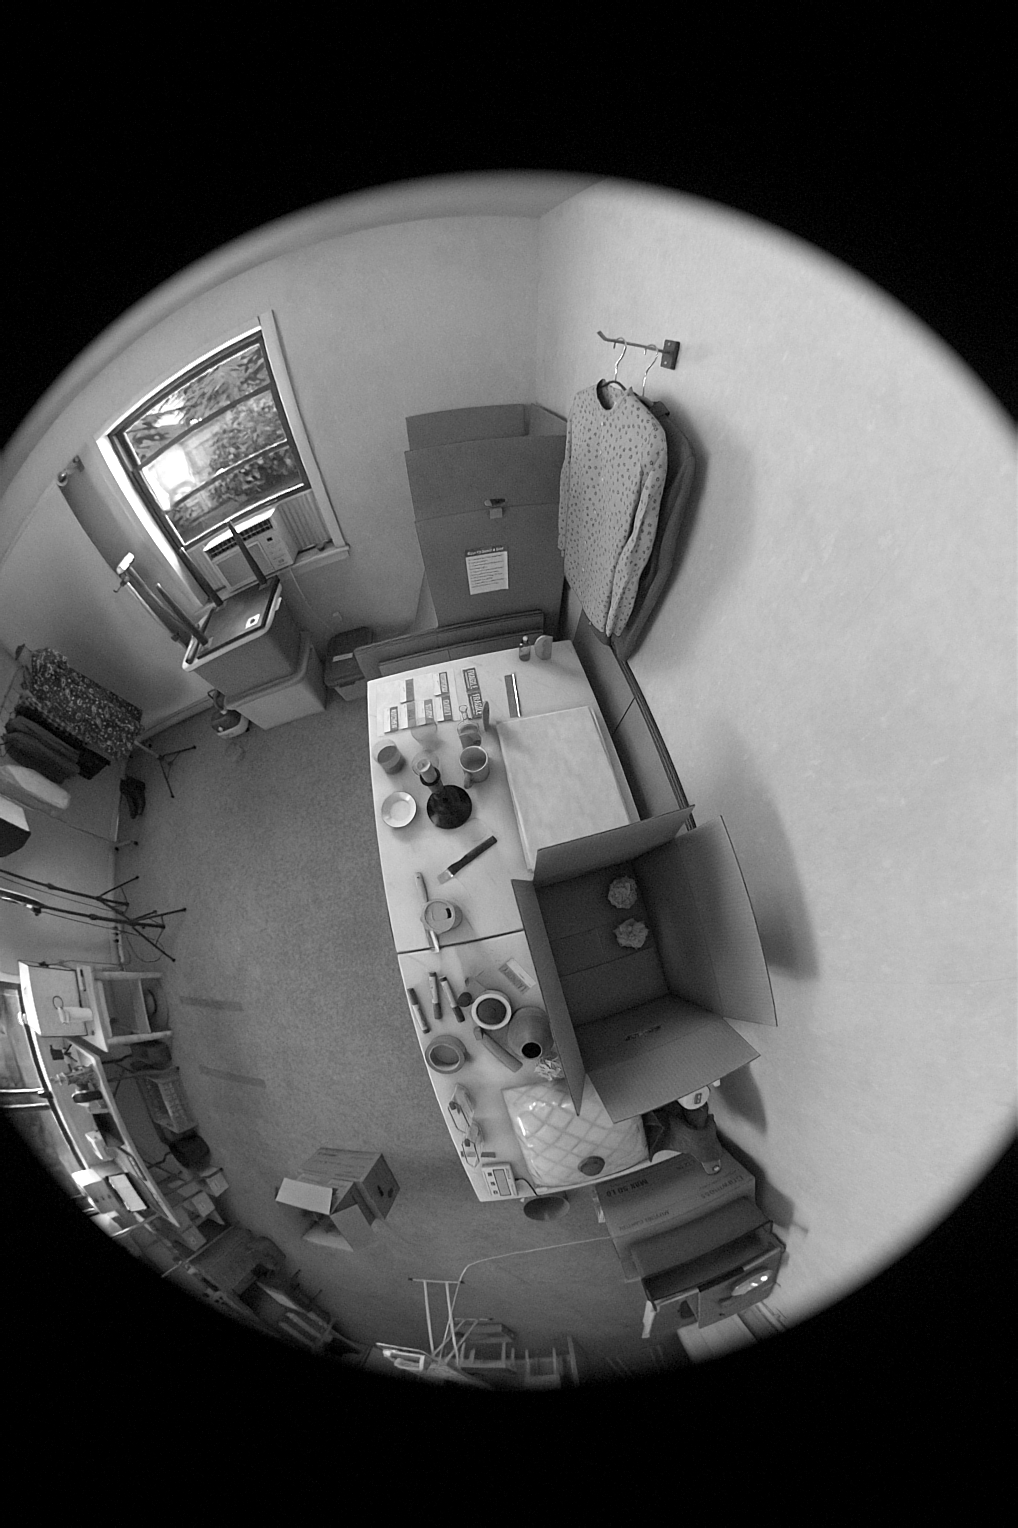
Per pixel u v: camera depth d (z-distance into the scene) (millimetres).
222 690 1485
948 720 190
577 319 399
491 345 643
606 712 1228
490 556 1112
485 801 1017
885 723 291
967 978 130
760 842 614
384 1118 1165
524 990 828
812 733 435
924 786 240
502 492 872
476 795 1023
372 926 1556
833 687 371
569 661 1201
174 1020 1208
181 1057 1106
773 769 546
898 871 286
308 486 1101
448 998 803
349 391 697
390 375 687
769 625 464
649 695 976
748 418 274
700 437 393
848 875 385
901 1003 236
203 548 1104
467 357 684
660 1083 422
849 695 344
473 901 915
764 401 224
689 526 557
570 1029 519
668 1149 588
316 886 1617
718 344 196
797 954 505
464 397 870
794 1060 461
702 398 322
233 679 1451
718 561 524
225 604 1294
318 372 556
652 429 366
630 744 1099
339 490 1131
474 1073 736
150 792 1790
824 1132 287
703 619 636
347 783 1824
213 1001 1315
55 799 837
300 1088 1183
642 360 364
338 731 1943
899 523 162
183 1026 1206
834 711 380
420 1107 1208
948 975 165
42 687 574
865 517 205
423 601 1704
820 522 278
